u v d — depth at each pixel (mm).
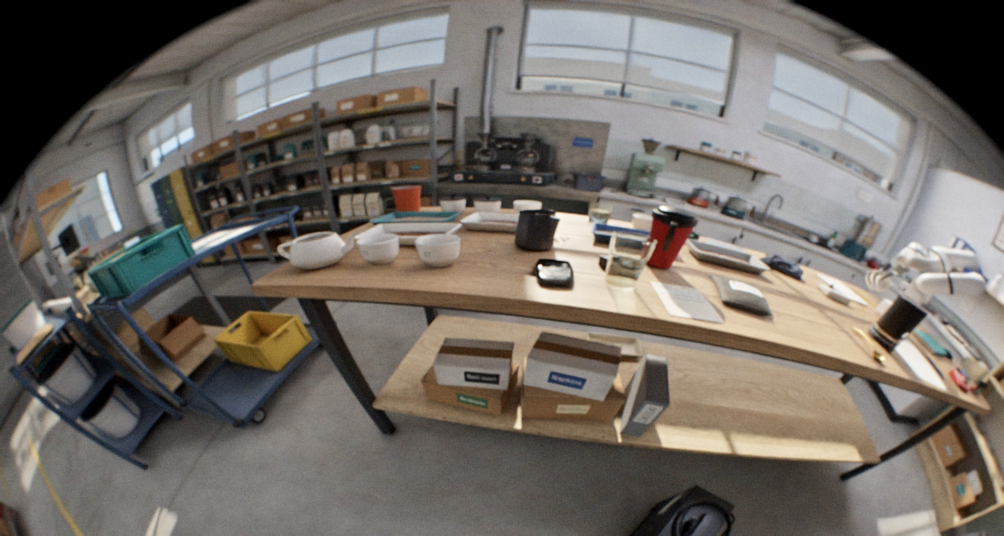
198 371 1461
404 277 546
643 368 978
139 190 1792
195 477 967
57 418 888
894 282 1593
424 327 1850
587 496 1117
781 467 1208
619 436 1014
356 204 2124
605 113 1504
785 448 981
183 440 1095
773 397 1188
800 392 1224
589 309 492
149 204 2101
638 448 1290
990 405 679
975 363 755
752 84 873
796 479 1152
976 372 800
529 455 1246
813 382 1288
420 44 937
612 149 1786
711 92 1116
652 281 592
